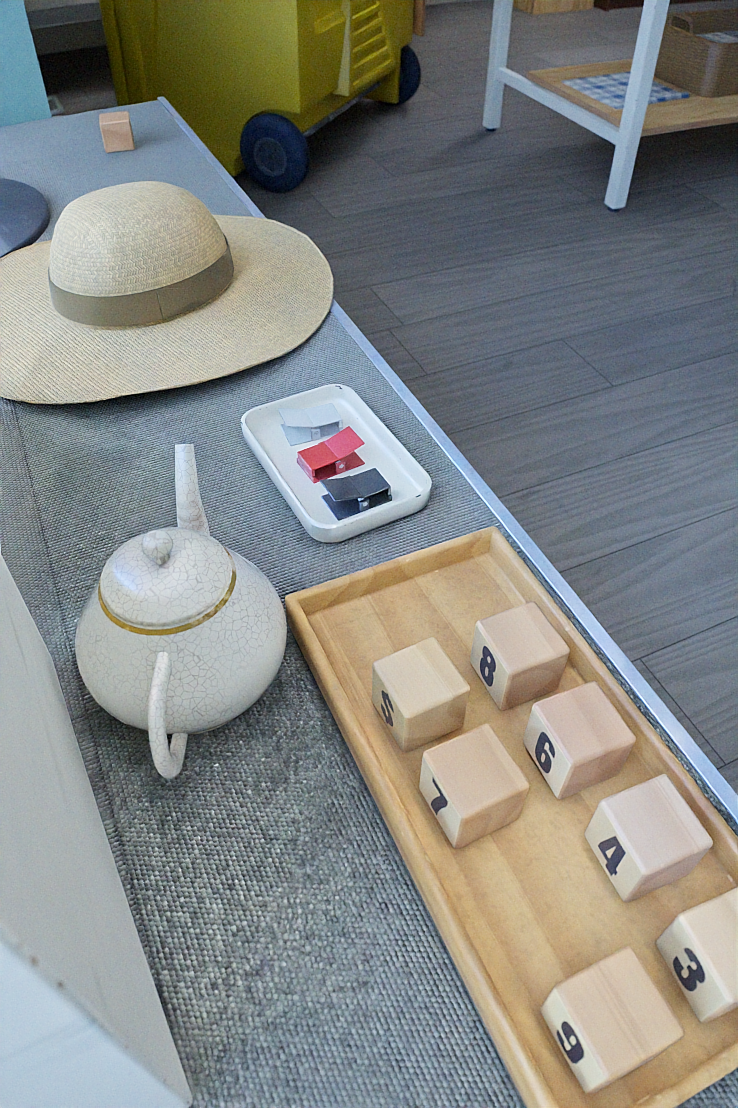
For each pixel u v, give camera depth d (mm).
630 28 3354
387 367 792
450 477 683
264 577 513
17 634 410
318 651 523
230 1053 390
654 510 1299
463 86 2769
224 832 470
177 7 1924
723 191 2167
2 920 180
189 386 774
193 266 801
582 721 460
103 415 743
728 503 1311
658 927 423
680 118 1980
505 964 412
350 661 544
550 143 2396
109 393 732
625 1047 345
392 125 2496
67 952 234
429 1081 382
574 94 2096
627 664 550
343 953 424
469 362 1587
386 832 470
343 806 481
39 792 296
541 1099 351
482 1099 376
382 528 641
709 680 1074
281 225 975
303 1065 387
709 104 2061
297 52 1882
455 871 446
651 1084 372
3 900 187
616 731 456
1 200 1040
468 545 594
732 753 999
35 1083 254
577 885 440
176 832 470
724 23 2267
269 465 662
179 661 449
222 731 516
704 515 1291
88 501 664
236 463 696
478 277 1821
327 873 453
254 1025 399
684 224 2020
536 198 2119
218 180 1111
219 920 435
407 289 1784
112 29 1999
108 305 779
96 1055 261
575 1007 357
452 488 673
